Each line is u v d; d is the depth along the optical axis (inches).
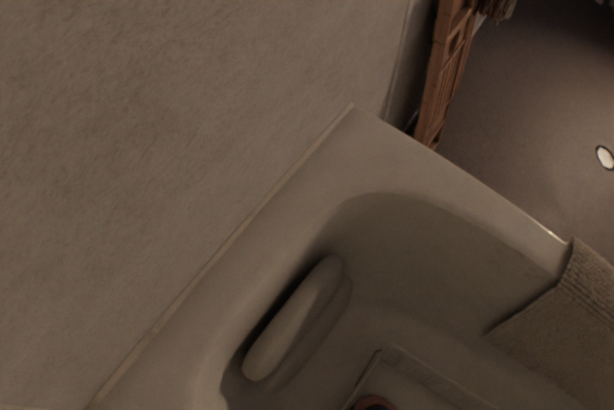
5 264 9.19
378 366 33.55
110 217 12.83
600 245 44.92
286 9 14.68
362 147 25.68
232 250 22.54
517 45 64.93
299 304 23.47
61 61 7.88
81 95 9.07
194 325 20.49
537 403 29.97
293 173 24.83
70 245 11.61
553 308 21.87
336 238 26.89
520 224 22.77
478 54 62.78
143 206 14.23
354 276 33.17
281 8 14.37
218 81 13.96
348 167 24.97
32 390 12.71
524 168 51.32
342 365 33.73
